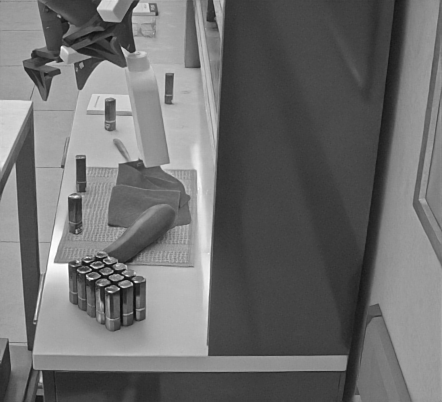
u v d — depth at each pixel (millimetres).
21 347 2535
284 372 1478
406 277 1233
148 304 1567
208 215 1833
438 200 1079
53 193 3768
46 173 3916
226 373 1472
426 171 1114
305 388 1495
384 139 1358
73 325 1506
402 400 1191
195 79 2449
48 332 1486
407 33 1230
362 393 1370
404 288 1242
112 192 1865
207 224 1803
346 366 1482
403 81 1253
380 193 1380
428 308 1131
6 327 2982
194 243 1734
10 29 5524
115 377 1464
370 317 1352
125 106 2248
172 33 2766
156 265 1669
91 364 1450
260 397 1498
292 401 1506
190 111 2266
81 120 2197
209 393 1489
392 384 1226
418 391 1161
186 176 1963
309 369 1477
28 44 5295
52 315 1526
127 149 2071
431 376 1109
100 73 2463
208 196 1900
